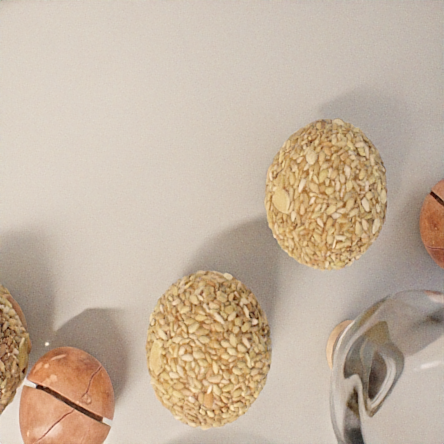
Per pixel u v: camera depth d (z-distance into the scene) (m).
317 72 0.132
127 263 0.125
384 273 0.135
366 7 0.135
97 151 0.124
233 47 0.129
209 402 0.097
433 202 0.122
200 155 0.128
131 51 0.125
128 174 0.125
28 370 0.122
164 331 0.101
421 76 0.137
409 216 0.136
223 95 0.129
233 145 0.129
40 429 0.099
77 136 0.124
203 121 0.128
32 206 0.122
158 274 0.126
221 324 0.098
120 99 0.125
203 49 0.128
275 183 0.110
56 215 0.123
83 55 0.124
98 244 0.124
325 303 0.133
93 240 0.124
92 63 0.124
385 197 0.106
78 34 0.124
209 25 0.128
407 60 0.136
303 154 0.105
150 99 0.126
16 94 0.121
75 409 0.103
